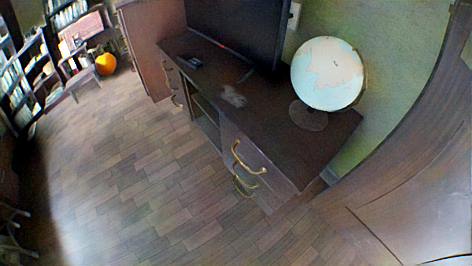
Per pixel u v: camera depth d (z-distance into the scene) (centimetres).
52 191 67.1
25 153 78.2
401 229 31.5
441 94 14.1
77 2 86.4
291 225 72.3
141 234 65.8
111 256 53.9
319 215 73.7
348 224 57.1
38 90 101.2
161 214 74.0
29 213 39.9
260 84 60.7
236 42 61.0
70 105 127.1
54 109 124.2
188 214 75.3
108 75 157.1
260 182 56.9
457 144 10.9
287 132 46.7
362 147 59.0
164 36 95.3
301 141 44.7
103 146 97.8
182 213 75.4
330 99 33.5
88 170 84.7
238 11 50.6
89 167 86.2
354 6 35.7
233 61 71.3
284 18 39.0
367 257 51.3
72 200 68.6
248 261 61.5
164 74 114.7
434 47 17.4
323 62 30.5
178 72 77.6
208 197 81.6
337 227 64.9
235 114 50.7
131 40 82.4
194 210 76.8
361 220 50.2
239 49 61.8
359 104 53.0
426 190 22.0
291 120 49.6
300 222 73.0
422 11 14.8
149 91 115.2
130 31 78.2
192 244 65.8
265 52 51.7
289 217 75.0
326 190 61.8
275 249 64.9
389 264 36.6
